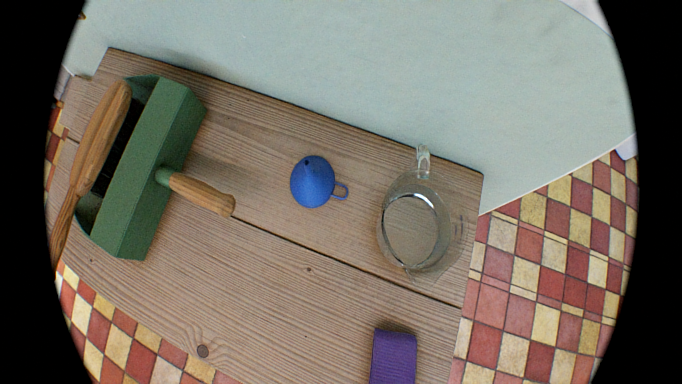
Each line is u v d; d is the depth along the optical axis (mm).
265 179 420
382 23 250
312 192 392
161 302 375
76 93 706
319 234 399
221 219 405
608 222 1254
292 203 410
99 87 467
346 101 390
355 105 390
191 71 470
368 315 372
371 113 393
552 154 314
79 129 446
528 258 1221
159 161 371
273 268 388
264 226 402
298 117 445
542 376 1089
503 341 1135
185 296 378
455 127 349
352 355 360
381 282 383
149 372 1103
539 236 1244
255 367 356
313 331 367
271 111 447
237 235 399
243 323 370
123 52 485
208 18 328
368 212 406
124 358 1113
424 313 372
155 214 390
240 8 295
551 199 1291
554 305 1165
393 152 429
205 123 443
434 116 346
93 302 1173
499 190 453
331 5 252
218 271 387
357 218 404
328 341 364
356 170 422
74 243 394
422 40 250
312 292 380
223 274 386
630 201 1279
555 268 1206
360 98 371
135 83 459
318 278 384
